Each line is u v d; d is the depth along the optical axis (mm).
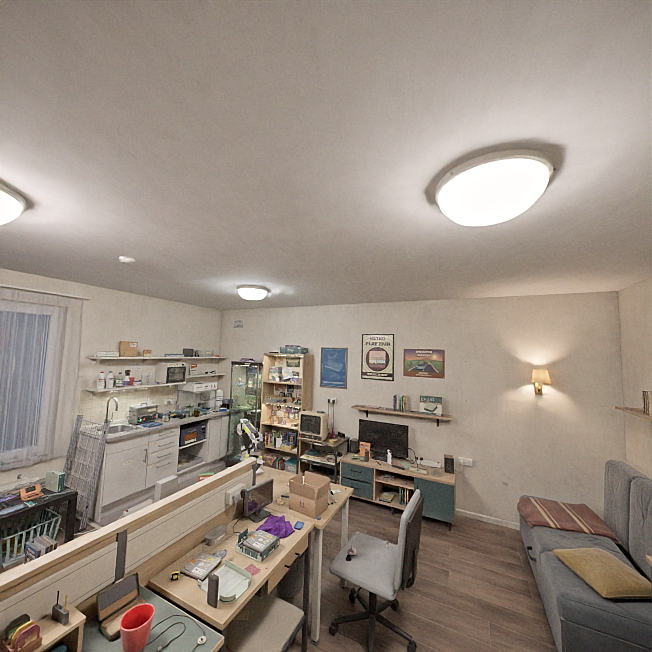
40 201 1445
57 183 1278
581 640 1677
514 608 2134
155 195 1353
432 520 3237
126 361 3812
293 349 4229
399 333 3853
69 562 1104
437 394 3585
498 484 3231
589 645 1660
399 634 1830
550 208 1359
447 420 3511
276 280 2926
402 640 1869
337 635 1888
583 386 2980
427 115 853
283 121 892
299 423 3882
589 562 1874
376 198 1319
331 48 673
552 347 3119
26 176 1231
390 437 3622
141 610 1102
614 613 1642
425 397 3497
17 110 882
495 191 1036
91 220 1648
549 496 3027
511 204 1083
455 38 644
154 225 1689
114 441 3144
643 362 2514
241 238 1846
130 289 3632
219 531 1673
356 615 1921
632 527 2261
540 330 3179
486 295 3326
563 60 684
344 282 2920
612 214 1396
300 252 2073
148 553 1366
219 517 1776
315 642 1834
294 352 4216
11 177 1242
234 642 1587
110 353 3482
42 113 891
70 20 632
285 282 3000
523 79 734
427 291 3214
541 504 2765
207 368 5009
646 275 2364
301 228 1667
